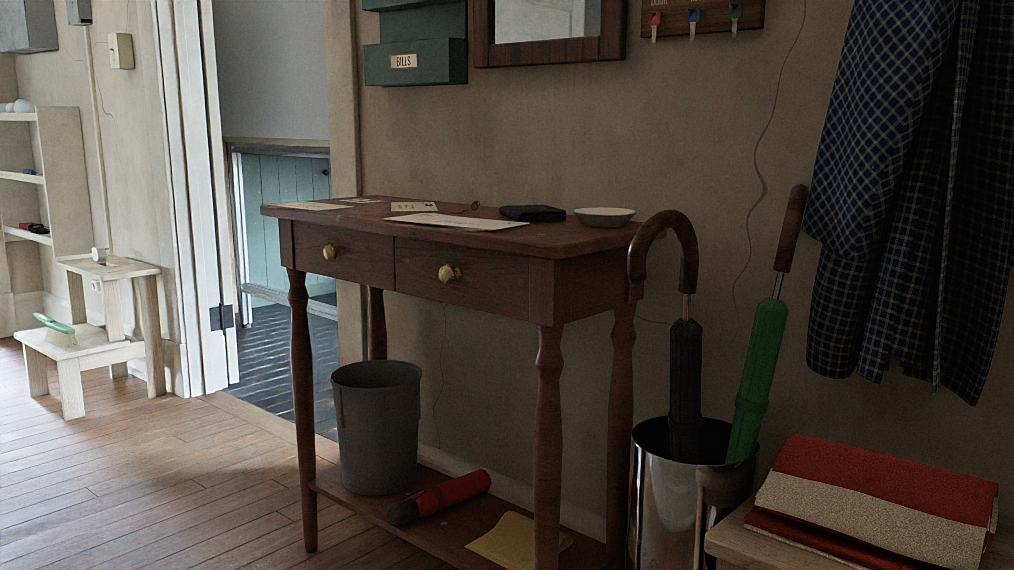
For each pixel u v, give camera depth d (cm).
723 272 130.7
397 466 165.5
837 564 92.9
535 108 152.0
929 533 90.2
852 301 108.6
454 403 181.6
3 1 307.5
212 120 265.9
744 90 123.4
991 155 95.6
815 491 98.5
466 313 174.2
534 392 164.0
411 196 180.4
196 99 260.9
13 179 319.8
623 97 138.4
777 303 112.9
